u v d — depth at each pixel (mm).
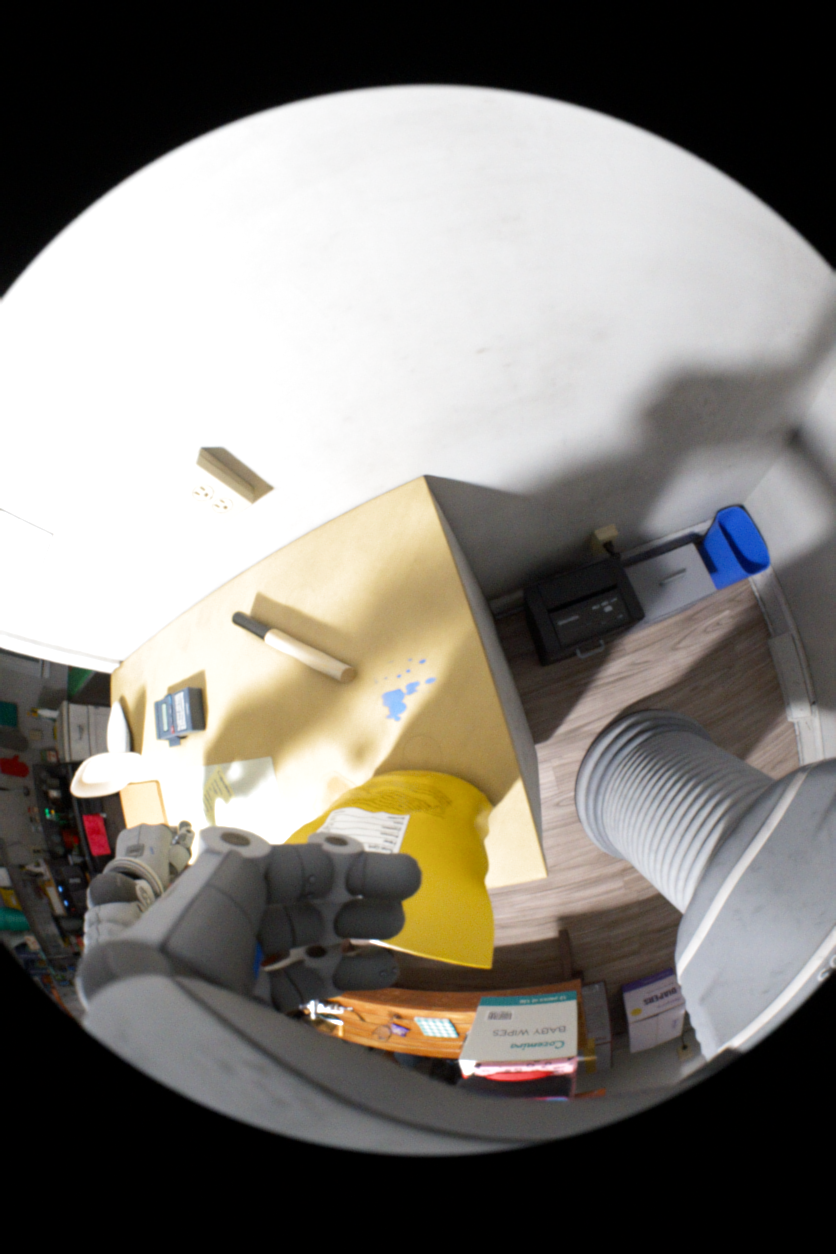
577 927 864
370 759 414
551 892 961
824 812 124
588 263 180
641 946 713
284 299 189
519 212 126
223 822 470
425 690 414
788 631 760
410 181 89
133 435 244
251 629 493
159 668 648
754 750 813
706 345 263
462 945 117
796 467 503
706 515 922
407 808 261
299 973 70
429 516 477
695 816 404
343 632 476
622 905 835
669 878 374
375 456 444
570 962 724
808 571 602
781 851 156
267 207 82
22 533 217
